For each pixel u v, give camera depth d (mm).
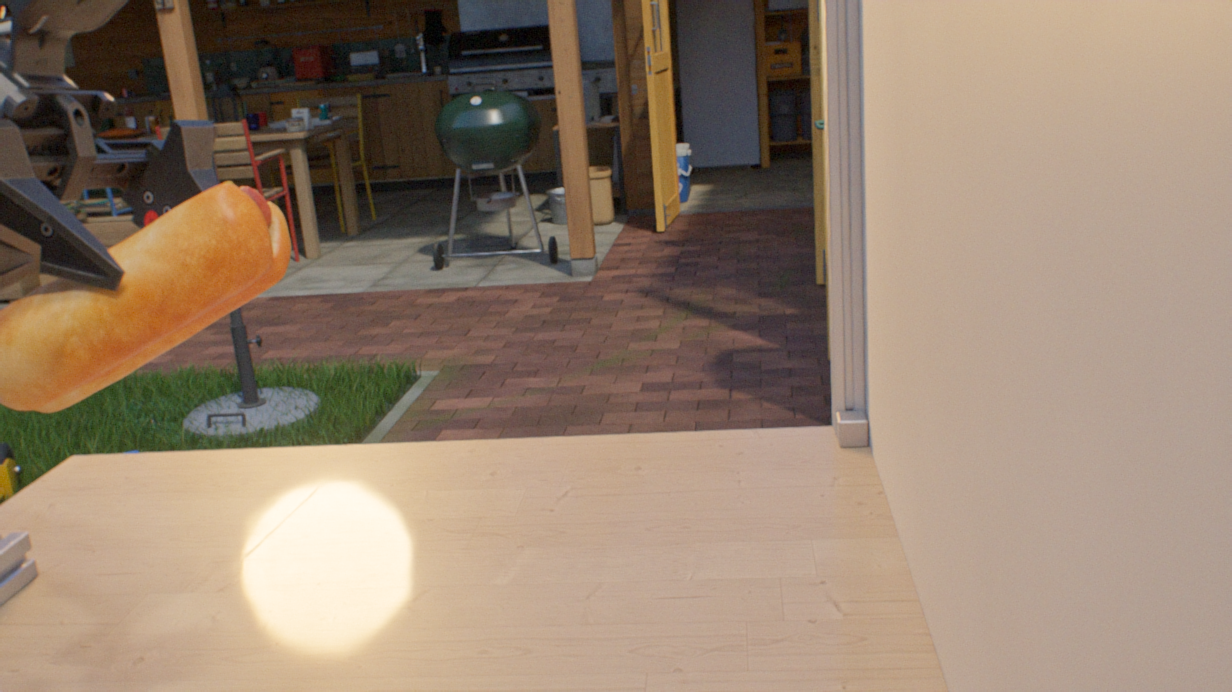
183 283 491
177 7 5672
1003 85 478
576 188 5715
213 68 9997
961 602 633
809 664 731
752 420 3626
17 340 489
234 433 3671
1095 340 369
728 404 3787
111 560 961
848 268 1066
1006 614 520
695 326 4754
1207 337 280
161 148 569
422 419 3878
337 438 3576
